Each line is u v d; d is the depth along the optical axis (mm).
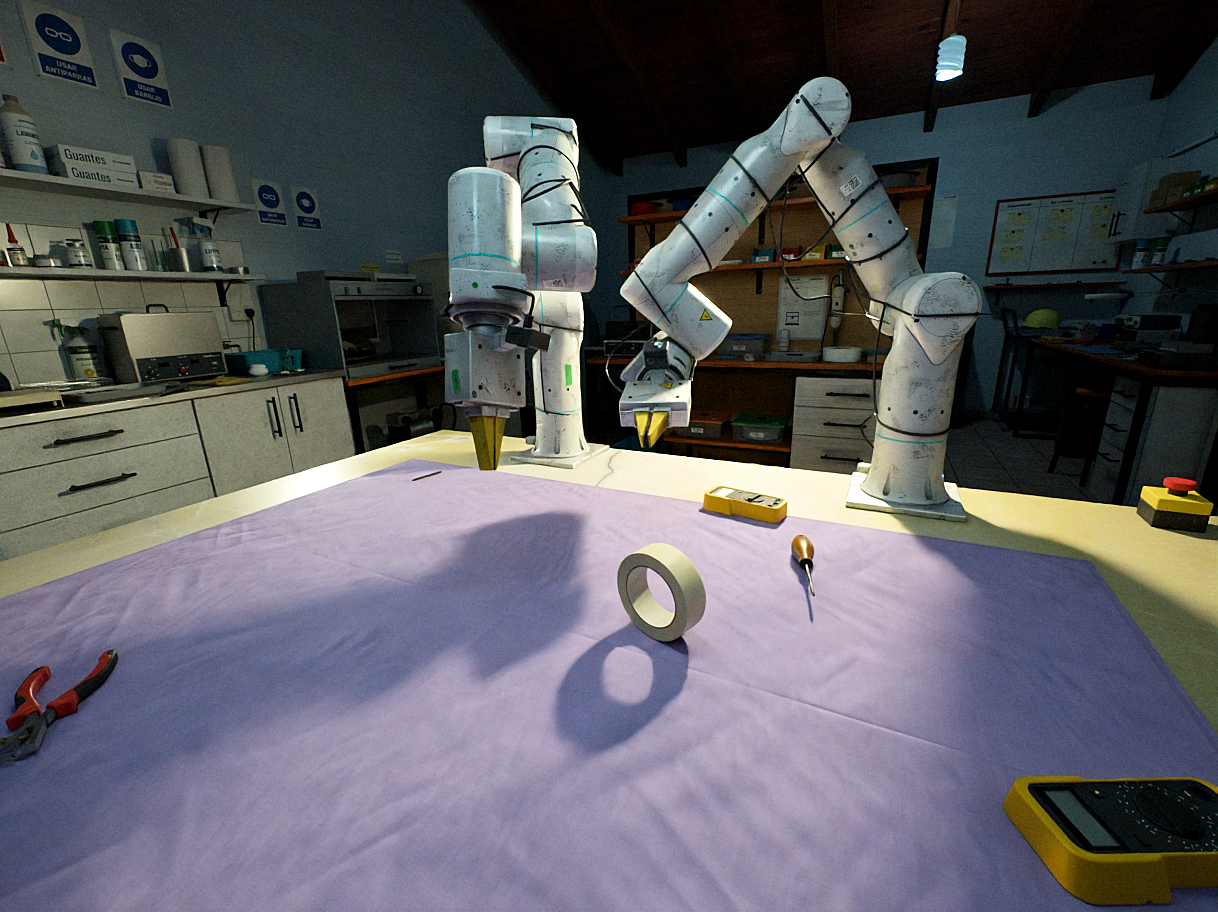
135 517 1810
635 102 4751
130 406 1748
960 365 4350
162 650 656
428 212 3594
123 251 2087
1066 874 363
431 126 3546
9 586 827
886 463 1032
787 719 520
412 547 919
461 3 3681
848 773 459
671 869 386
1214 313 2767
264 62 2575
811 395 2291
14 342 1906
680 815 426
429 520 1034
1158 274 3723
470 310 679
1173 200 3232
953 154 4456
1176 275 3499
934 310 911
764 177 902
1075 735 491
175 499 1911
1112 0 3317
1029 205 4319
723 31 3704
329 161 2922
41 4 1889
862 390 2198
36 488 1584
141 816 439
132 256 2094
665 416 839
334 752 497
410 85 3361
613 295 6126
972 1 3425
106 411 1694
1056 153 4178
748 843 403
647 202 2727
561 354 1327
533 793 449
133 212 2180
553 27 4003
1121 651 603
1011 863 383
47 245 1958
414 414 3653
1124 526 920
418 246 3544
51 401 1683
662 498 1113
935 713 522
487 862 394
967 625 658
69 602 774
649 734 507
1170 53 3654
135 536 1002
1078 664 584
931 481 1005
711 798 440
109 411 1702
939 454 998
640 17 3827
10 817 442
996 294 4574
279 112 2660
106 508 1737
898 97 4344
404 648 646
